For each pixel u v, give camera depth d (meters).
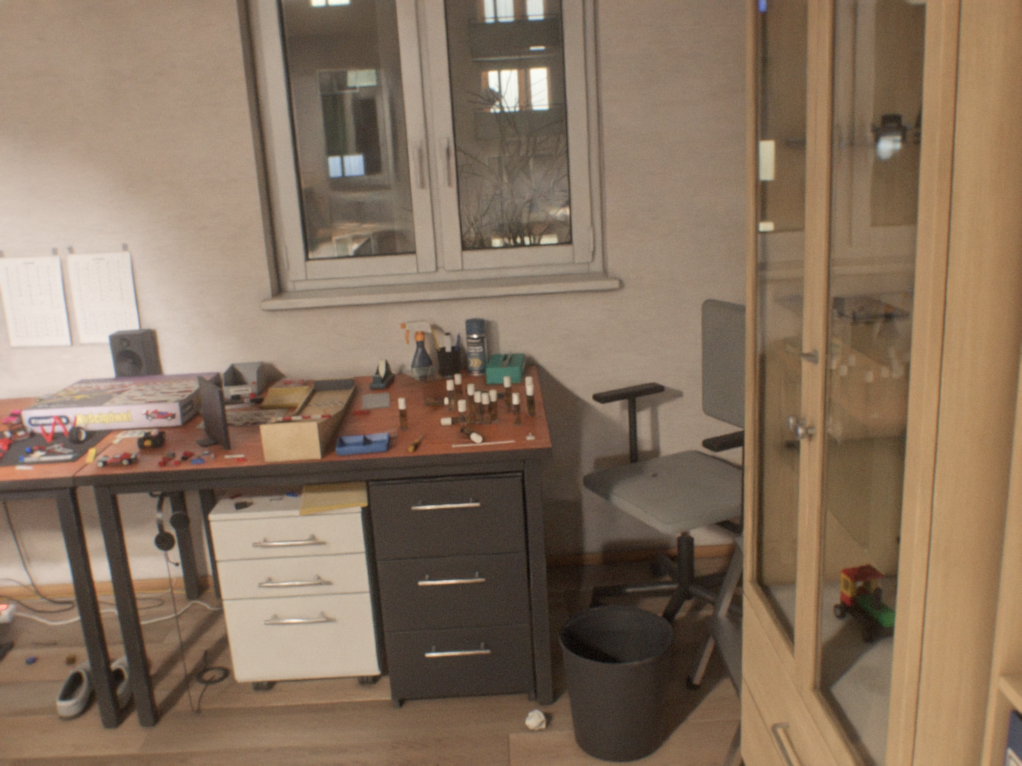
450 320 3.096
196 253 3.024
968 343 1.063
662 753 2.290
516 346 3.123
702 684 2.564
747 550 1.963
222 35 2.852
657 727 2.276
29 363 3.109
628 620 2.423
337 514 2.457
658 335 3.121
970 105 0.994
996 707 1.147
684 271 3.067
